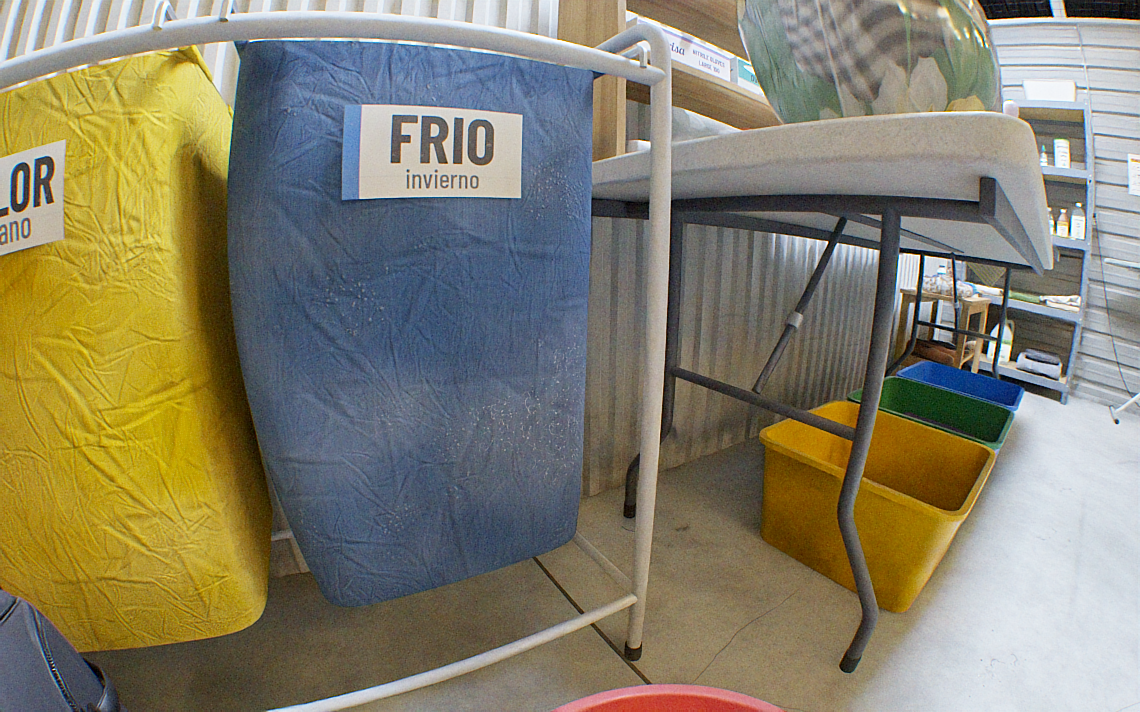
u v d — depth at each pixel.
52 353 0.185
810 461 0.752
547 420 0.471
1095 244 1.539
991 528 0.826
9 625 0.081
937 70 0.296
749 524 0.973
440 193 0.352
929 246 1.325
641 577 0.565
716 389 0.738
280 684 0.473
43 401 0.183
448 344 0.393
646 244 0.999
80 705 0.107
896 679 0.503
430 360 0.388
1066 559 0.639
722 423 1.316
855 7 0.309
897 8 0.280
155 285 0.247
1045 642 0.460
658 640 0.654
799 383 1.518
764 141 0.408
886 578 0.649
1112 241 1.435
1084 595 0.518
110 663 0.362
